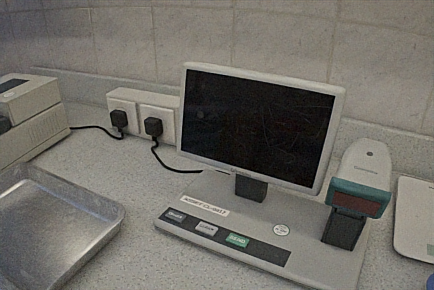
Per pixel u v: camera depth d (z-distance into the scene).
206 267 0.429
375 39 0.521
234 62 0.671
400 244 0.432
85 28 0.791
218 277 0.415
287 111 0.385
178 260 0.439
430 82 0.514
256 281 0.409
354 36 0.535
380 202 0.315
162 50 0.730
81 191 0.512
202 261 0.438
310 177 0.400
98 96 0.876
